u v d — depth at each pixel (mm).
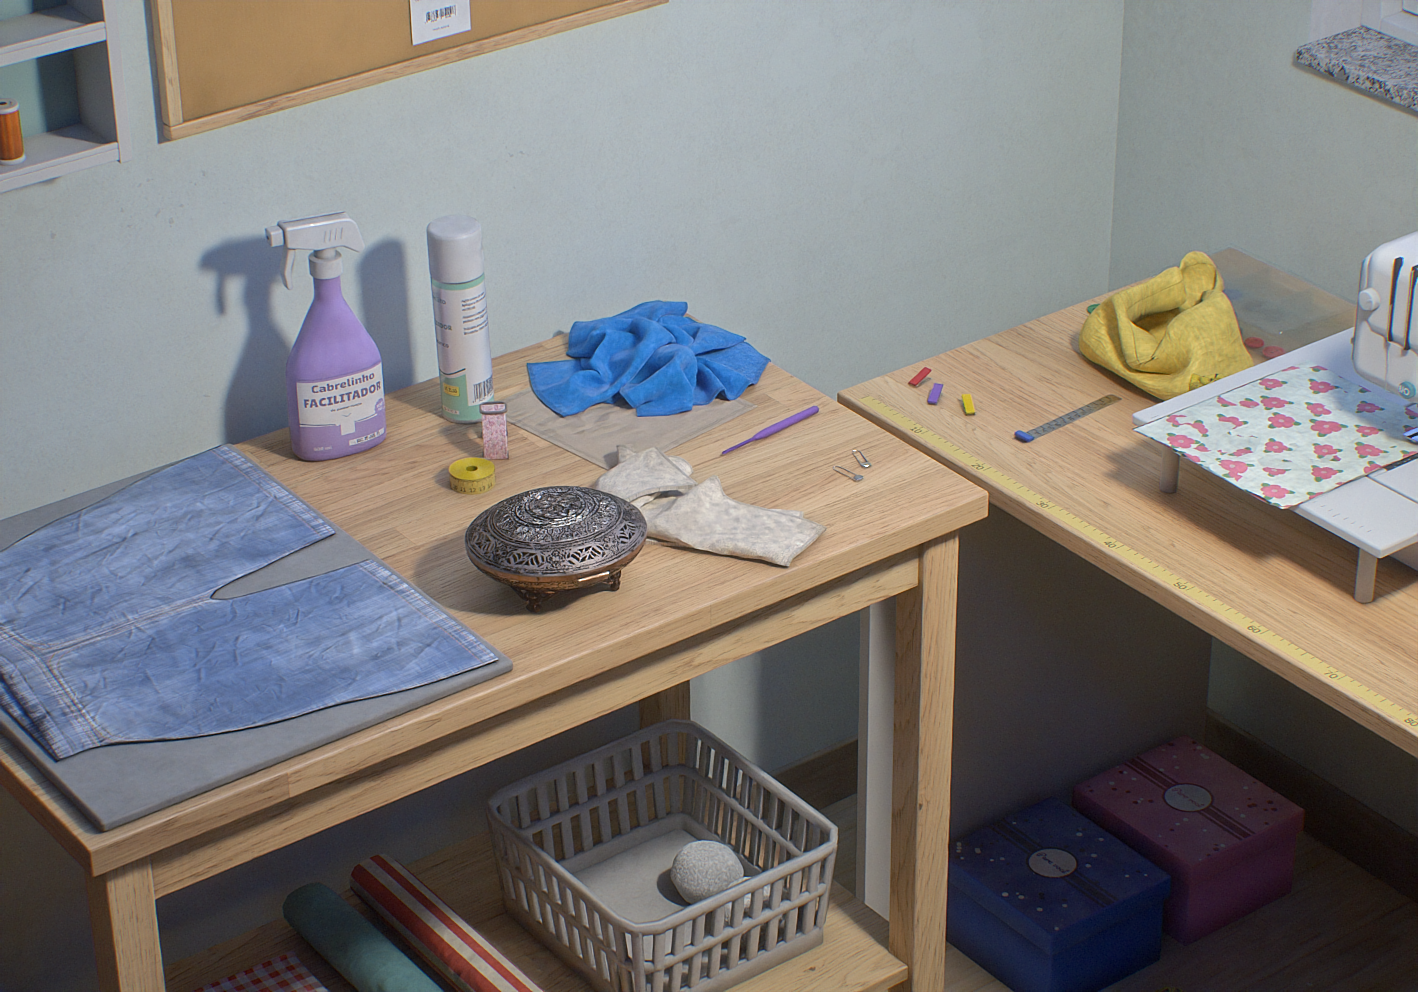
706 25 3528
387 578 3073
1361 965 3859
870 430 3353
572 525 3031
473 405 3366
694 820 3716
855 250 3802
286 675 2932
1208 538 3233
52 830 2792
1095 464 3366
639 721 3902
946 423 3448
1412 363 3117
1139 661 3983
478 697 2932
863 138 3737
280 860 3645
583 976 3503
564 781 3619
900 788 3421
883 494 3237
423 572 3119
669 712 3802
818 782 4126
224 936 3640
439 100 3353
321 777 2857
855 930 3575
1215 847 3858
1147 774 3991
